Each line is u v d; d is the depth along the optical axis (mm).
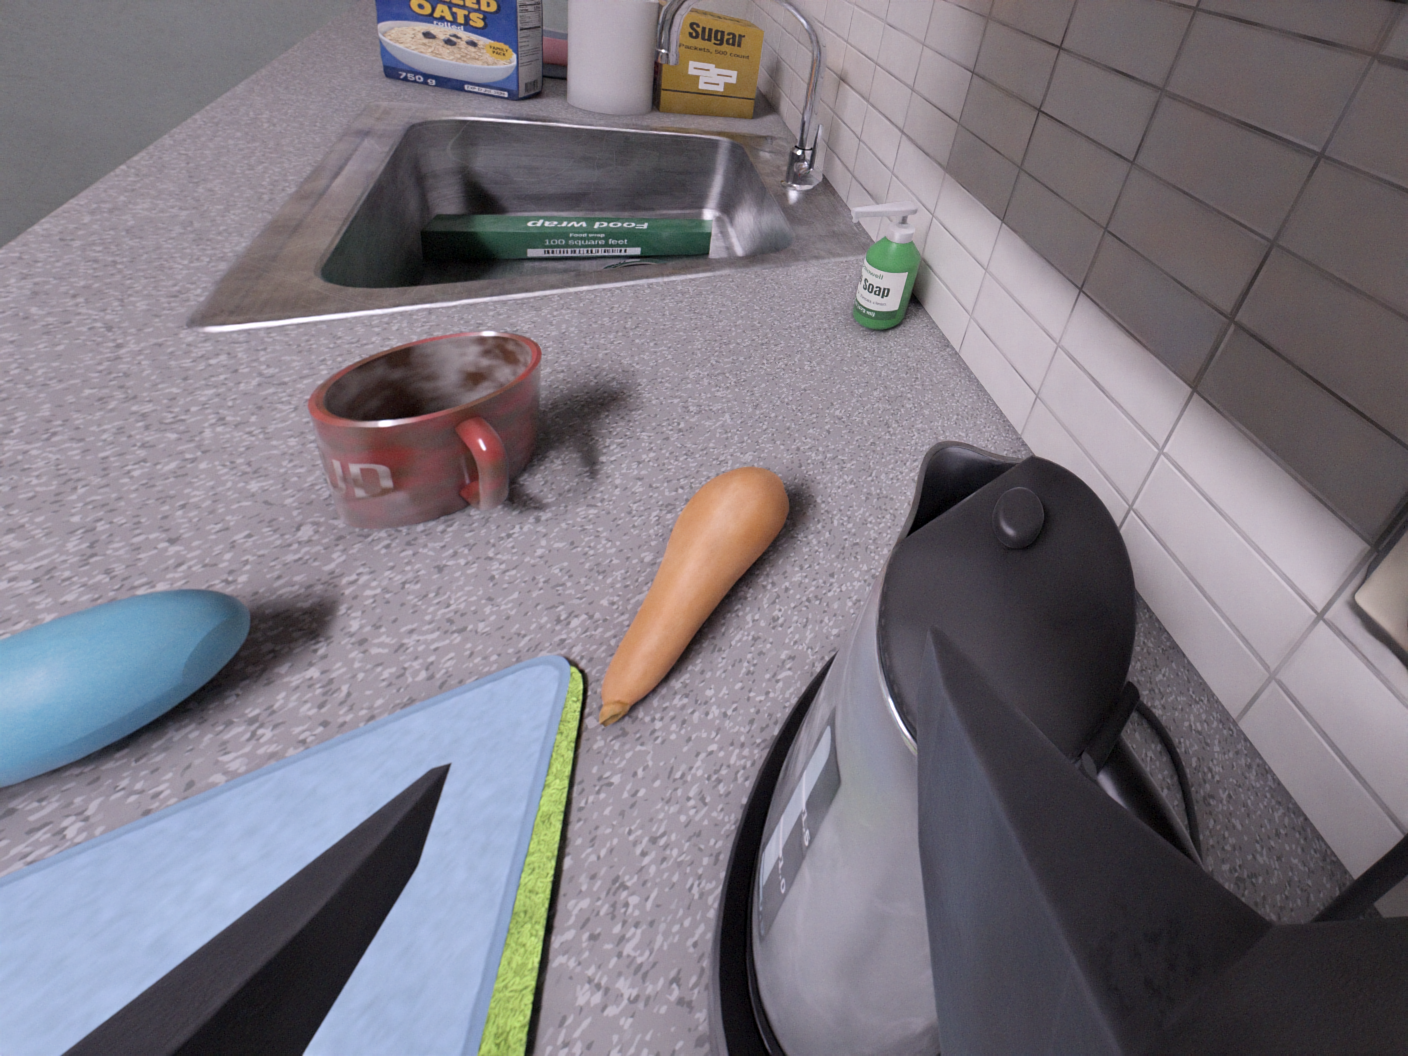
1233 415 343
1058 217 469
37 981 151
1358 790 286
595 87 792
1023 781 50
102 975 154
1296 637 311
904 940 151
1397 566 250
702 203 909
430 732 216
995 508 193
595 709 241
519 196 723
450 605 255
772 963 173
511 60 720
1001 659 161
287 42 886
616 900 199
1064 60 465
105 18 764
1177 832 149
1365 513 285
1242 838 286
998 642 164
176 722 199
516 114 704
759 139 932
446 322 391
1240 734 333
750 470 319
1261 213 330
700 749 242
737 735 251
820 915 160
